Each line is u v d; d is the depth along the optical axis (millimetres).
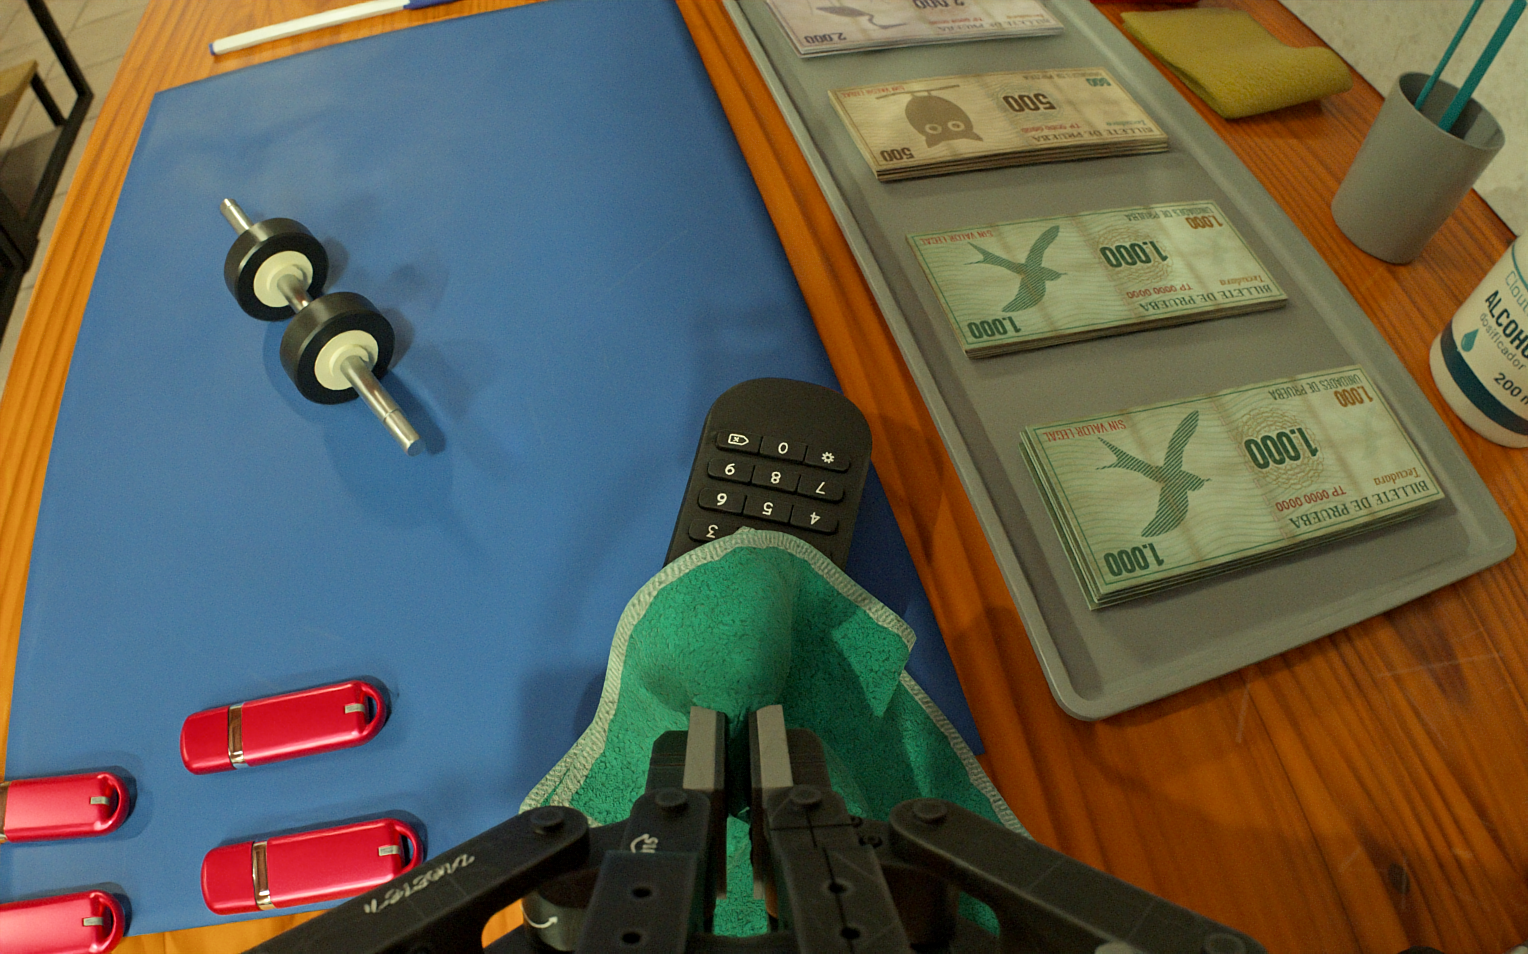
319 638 254
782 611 193
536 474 286
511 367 309
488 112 392
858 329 322
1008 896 107
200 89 416
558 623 259
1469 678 249
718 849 141
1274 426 284
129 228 356
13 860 211
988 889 110
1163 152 386
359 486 283
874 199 358
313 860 212
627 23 435
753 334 318
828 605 228
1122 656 254
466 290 329
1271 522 264
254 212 358
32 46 1965
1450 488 285
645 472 286
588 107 393
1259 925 212
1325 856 221
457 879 111
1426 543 274
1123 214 349
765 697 172
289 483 283
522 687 248
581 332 318
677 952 90
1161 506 266
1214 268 334
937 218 353
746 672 173
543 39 427
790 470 263
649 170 367
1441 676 249
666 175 365
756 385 280
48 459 288
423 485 283
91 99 1764
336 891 209
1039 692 250
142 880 212
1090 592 260
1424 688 248
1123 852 225
